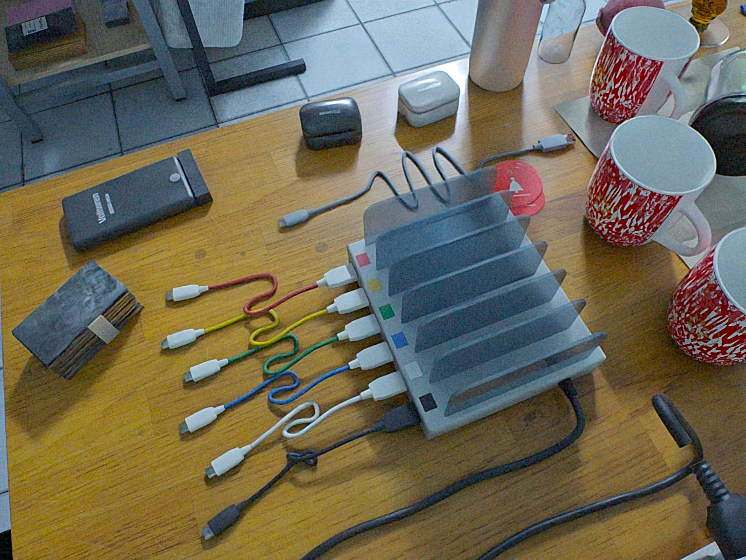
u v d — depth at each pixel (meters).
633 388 0.412
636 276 0.463
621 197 0.420
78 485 0.383
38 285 0.471
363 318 0.426
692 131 0.424
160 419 0.407
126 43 1.522
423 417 0.376
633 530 0.361
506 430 0.398
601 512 0.367
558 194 0.511
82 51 1.495
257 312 0.442
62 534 0.366
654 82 0.491
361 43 1.806
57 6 1.596
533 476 0.381
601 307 0.448
